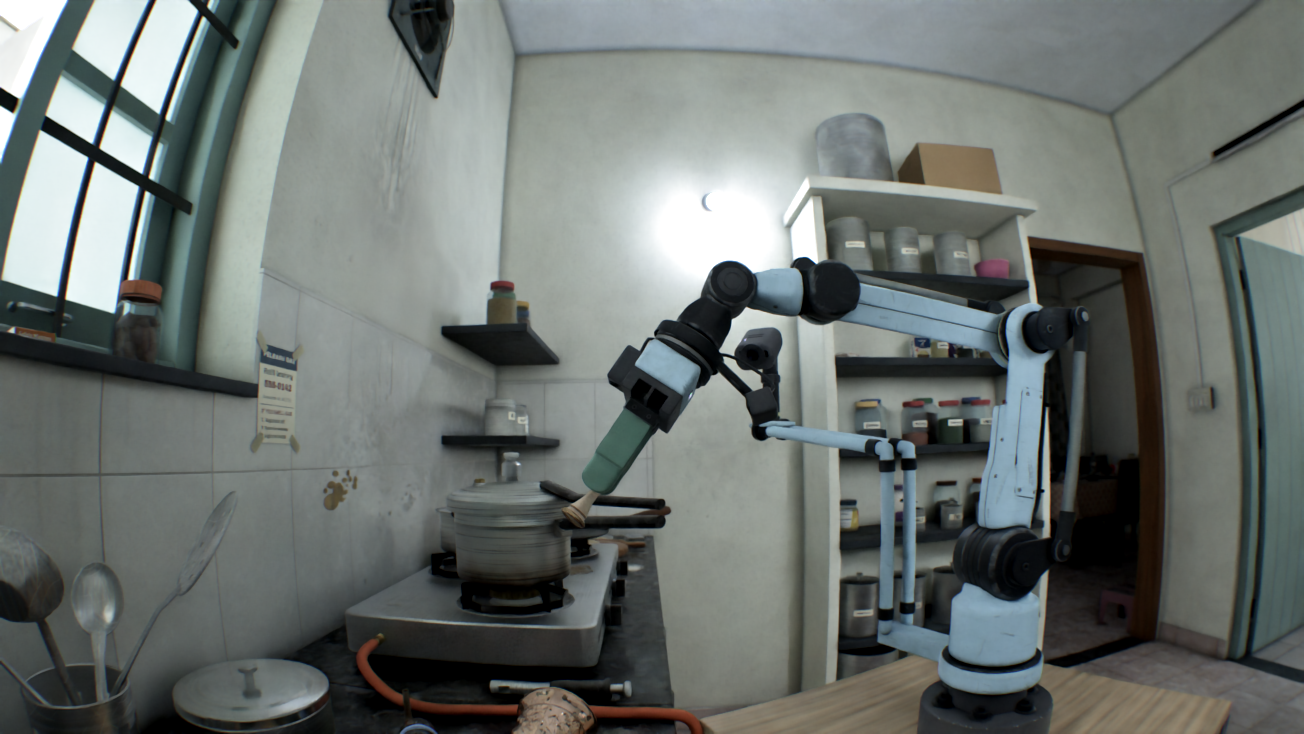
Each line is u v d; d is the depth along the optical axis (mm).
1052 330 513
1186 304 2105
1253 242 1796
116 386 446
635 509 2192
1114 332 4792
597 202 2314
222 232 737
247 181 746
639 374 474
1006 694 478
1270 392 1722
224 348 720
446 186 1590
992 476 538
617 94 2368
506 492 831
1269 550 1649
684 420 2236
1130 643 2221
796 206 2103
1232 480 1804
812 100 2387
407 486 1306
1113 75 2099
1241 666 1547
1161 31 1660
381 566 1128
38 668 286
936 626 1881
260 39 767
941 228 2237
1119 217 2385
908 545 716
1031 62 2181
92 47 447
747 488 2215
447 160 1582
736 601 2172
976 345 566
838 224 2029
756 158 2349
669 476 2214
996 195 1943
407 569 1268
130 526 454
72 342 463
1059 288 5565
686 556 2186
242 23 725
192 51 662
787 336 2276
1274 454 1694
